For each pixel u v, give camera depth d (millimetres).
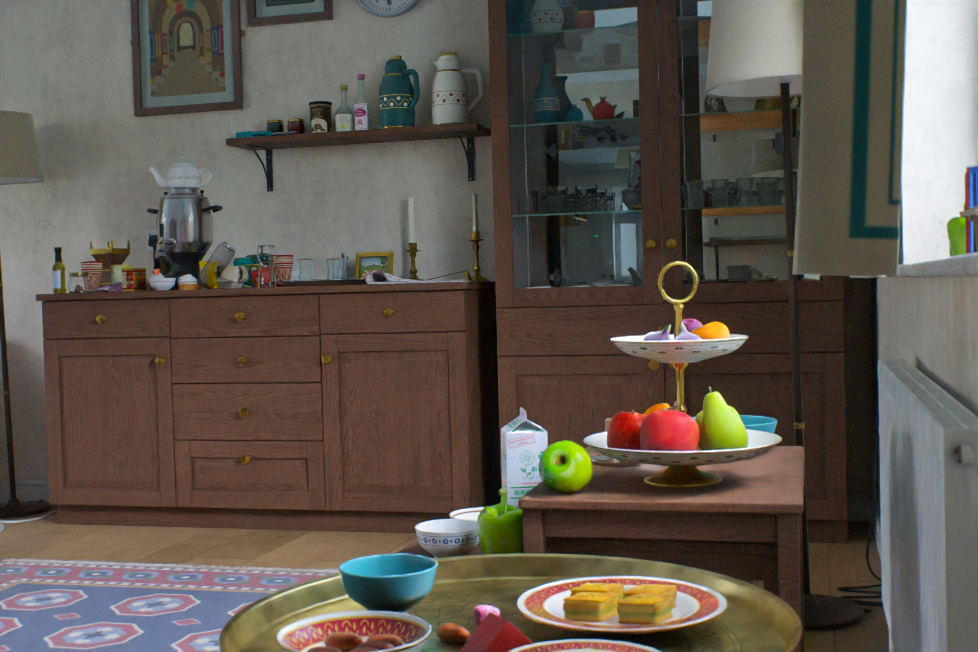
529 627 1294
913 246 2683
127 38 4769
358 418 4101
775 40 2753
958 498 1310
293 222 4618
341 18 4539
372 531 4153
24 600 3298
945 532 1315
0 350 4968
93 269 4508
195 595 3302
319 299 4127
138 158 4776
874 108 904
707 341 1752
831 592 3187
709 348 1765
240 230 4676
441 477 4034
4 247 4946
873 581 3291
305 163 4597
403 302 4042
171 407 4275
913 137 2674
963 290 1672
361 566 1411
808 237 909
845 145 905
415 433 4051
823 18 902
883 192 907
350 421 4109
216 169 4692
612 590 1323
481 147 4420
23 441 4957
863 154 906
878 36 902
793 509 1648
